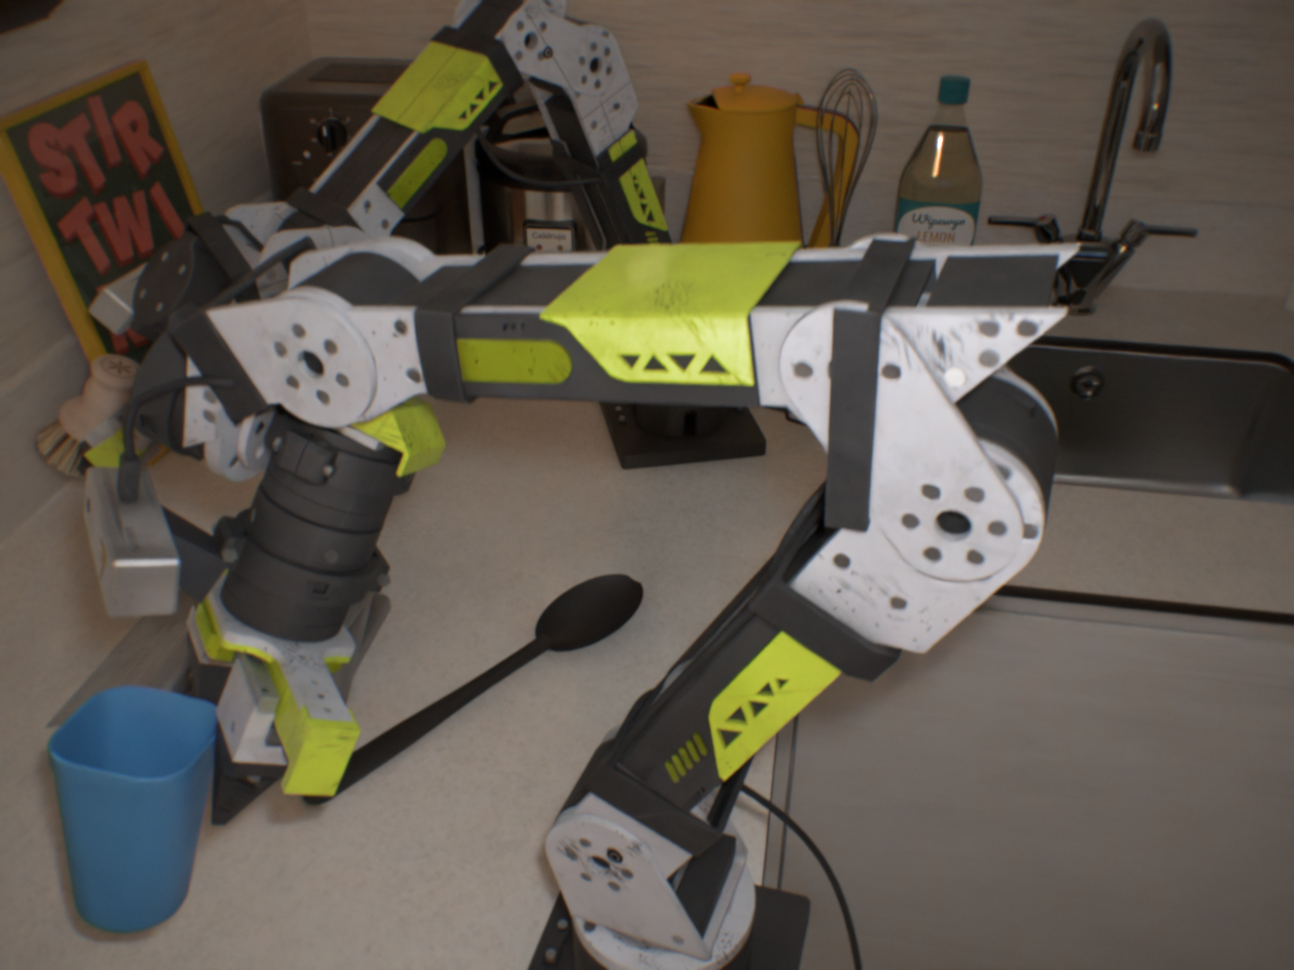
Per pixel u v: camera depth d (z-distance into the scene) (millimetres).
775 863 1195
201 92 1236
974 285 365
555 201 1274
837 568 409
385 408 446
